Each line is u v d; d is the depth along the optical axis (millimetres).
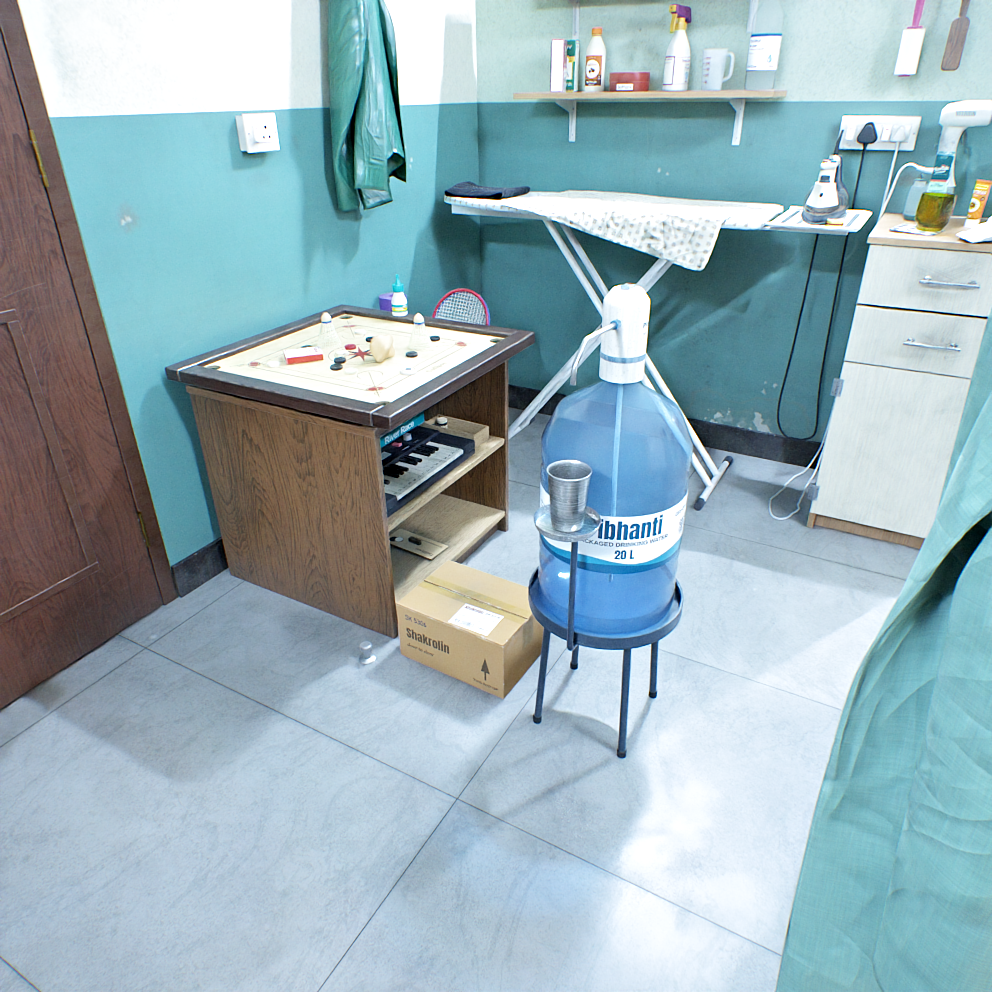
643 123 2411
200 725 1577
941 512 366
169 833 1347
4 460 1499
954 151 1941
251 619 1893
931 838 404
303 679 1698
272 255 1991
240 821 1368
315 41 1950
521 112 2593
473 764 1479
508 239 2825
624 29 2321
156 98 1605
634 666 1725
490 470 2179
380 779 1449
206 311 1847
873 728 444
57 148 1453
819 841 495
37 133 1412
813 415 2540
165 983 1120
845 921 516
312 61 1957
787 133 2223
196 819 1373
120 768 1479
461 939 1174
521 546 2184
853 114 2122
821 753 1494
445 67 2452
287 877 1270
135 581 1845
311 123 2003
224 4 1695
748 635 1819
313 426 1634
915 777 419
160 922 1203
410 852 1309
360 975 1128
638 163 2471
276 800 1408
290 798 1412
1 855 1312
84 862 1298
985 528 377
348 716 1596
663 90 2256
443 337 1983
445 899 1232
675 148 2395
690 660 1741
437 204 2589
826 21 2062
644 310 1162
